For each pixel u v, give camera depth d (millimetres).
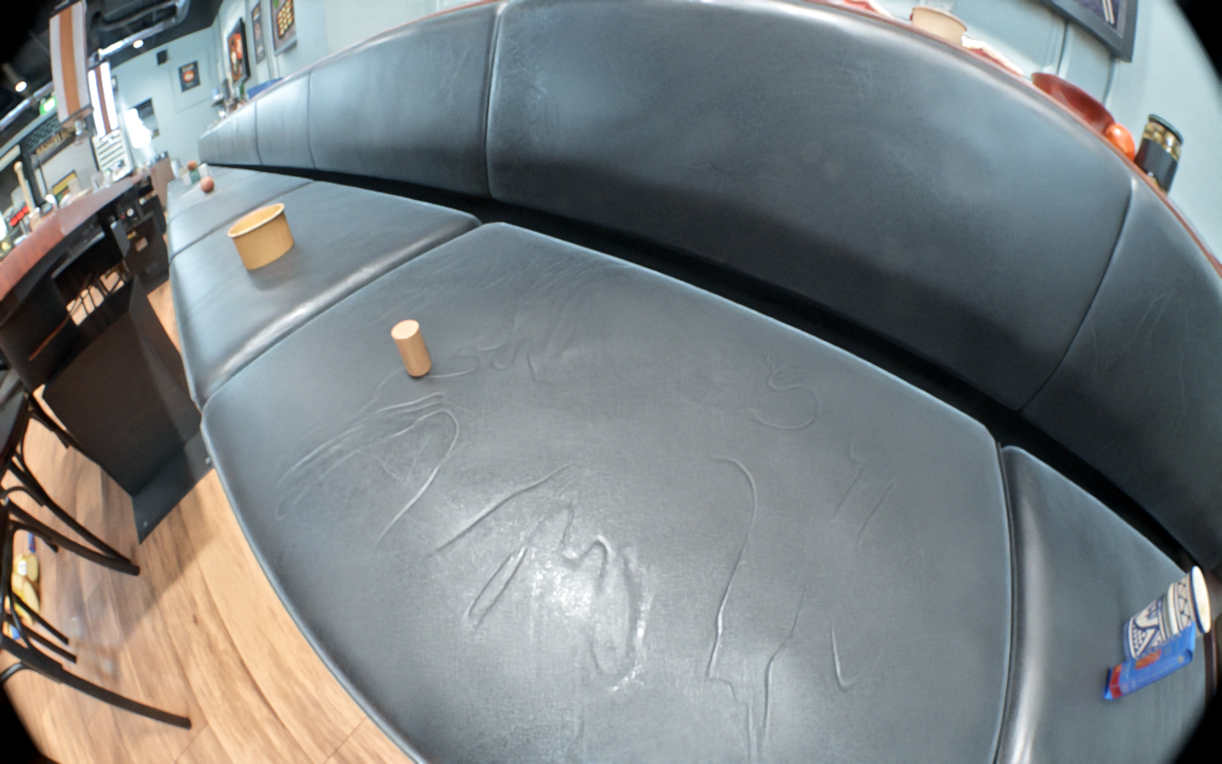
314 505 227
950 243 284
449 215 608
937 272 305
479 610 196
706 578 219
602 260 502
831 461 288
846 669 170
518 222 701
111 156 1675
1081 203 169
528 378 330
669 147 401
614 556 226
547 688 169
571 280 451
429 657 172
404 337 289
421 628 183
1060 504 244
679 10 306
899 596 201
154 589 400
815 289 400
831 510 254
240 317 381
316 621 175
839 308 395
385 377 317
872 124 277
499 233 552
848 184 321
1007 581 200
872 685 160
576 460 274
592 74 393
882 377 377
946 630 177
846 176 318
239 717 314
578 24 364
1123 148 165
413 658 170
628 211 474
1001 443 402
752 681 172
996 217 242
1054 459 343
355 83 609
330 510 226
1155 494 161
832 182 329
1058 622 153
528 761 139
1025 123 178
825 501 260
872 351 474
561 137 456
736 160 371
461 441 278
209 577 482
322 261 480
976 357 316
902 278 331
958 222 270
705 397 329
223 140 1497
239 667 383
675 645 189
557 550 227
